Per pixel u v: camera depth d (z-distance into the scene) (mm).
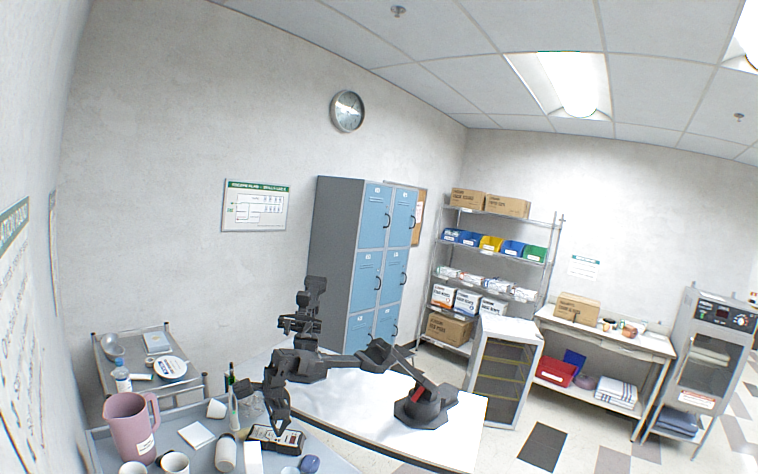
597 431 2404
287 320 1046
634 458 1993
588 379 2737
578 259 3055
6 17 107
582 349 3038
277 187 1994
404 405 1184
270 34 1667
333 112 2155
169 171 1457
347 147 2386
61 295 1113
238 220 1833
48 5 215
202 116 1518
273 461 712
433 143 3252
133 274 1409
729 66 917
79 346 1205
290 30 1721
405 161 2963
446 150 3476
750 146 1559
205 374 1187
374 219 2111
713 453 1834
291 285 2270
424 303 3674
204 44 1395
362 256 2100
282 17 1551
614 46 1240
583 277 3028
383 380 1361
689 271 2363
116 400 578
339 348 2170
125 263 1366
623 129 2389
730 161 2025
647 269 2627
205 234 1698
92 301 1249
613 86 1679
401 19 1497
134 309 1438
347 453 2007
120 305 1373
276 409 698
